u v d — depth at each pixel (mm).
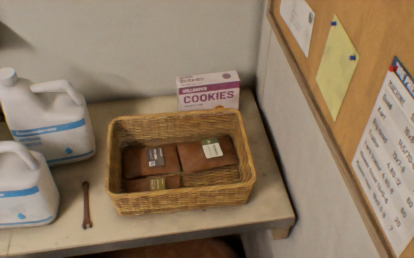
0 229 1023
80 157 1153
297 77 904
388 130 579
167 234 1016
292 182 1087
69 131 1078
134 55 1242
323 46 770
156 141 1203
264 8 1175
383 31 567
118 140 1175
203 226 1031
